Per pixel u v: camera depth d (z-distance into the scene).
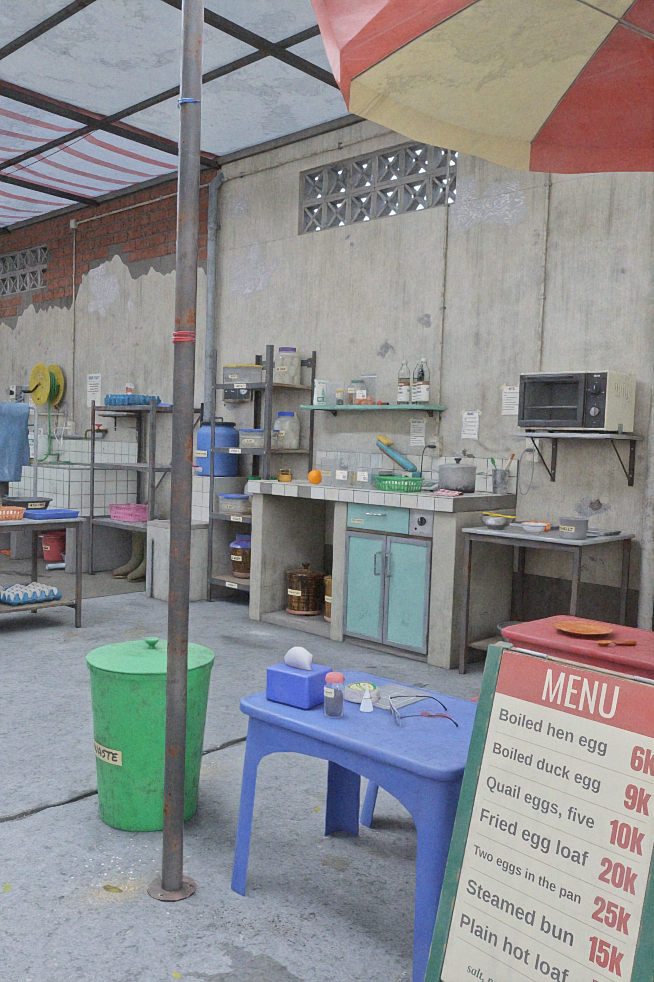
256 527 4.848
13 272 7.986
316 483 4.620
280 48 4.081
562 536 3.558
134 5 3.775
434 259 4.597
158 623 4.721
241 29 3.898
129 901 1.898
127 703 2.178
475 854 1.443
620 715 1.317
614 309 3.905
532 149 2.671
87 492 6.278
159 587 5.401
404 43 2.162
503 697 1.472
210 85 4.602
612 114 2.507
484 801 1.453
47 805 2.375
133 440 6.630
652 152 2.612
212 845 2.171
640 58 2.302
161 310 6.331
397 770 1.655
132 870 2.033
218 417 5.626
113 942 1.742
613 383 3.626
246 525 5.671
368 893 1.965
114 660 2.225
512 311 4.274
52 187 6.636
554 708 1.399
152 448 5.675
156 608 5.130
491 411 4.374
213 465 5.370
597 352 3.967
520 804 1.404
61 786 2.502
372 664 3.999
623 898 1.252
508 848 1.402
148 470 5.710
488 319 4.372
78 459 7.186
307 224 5.346
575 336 4.042
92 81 4.516
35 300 7.641
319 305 5.202
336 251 5.093
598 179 3.942
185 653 1.908
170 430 6.292
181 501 1.873
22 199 6.838
